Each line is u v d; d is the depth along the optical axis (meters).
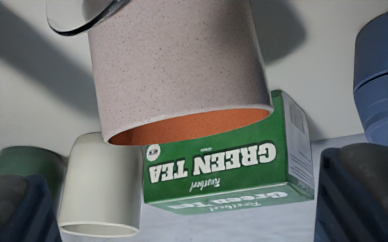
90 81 0.324
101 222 0.373
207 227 0.464
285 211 0.426
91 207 0.378
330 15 0.245
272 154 0.306
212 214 0.467
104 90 0.171
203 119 0.229
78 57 0.293
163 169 0.362
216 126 0.226
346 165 0.059
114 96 0.165
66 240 0.562
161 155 0.370
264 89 0.172
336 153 0.063
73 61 0.298
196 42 0.157
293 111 0.337
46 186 0.062
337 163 0.060
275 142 0.308
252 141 0.320
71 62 0.300
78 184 0.391
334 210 0.061
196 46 0.157
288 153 0.305
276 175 0.298
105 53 0.169
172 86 0.154
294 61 0.291
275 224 0.426
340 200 0.057
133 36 0.160
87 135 0.416
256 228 0.435
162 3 0.159
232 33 0.165
